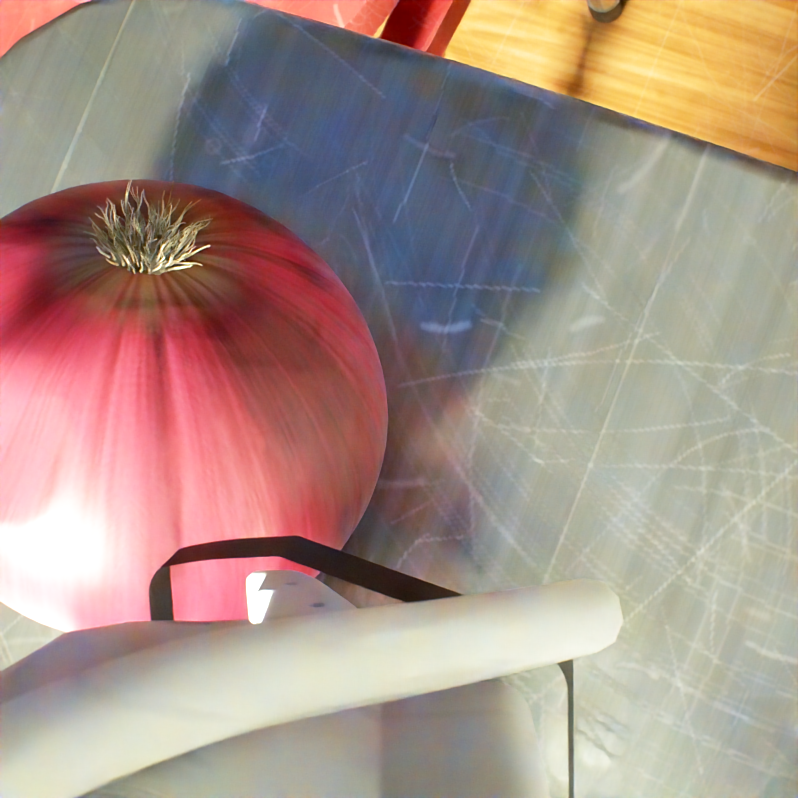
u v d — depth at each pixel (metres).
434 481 0.239
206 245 0.194
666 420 0.231
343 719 0.085
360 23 0.561
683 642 0.225
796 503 0.224
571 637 0.091
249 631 0.069
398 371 0.243
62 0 0.591
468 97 0.247
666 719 0.224
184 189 0.207
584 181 0.240
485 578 0.235
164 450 0.179
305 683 0.069
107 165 0.262
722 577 0.225
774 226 0.231
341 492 0.197
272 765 0.073
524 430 0.236
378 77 0.251
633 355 0.234
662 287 0.234
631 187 0.237
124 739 0.061
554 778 0.227
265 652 0.068
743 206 0.232
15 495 0.180
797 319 0.228
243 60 0.258
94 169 0.263
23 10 0.595
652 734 0.224
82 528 0.179
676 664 0.225
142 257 0.187
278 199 0.253
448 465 0.239
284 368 0.190
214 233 0.197
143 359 0.180
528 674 0.231
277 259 0.200
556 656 0.091
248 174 0.255
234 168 0.256
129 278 0.186
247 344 0.187
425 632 0.078
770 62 0.982
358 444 0.200
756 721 0.220
